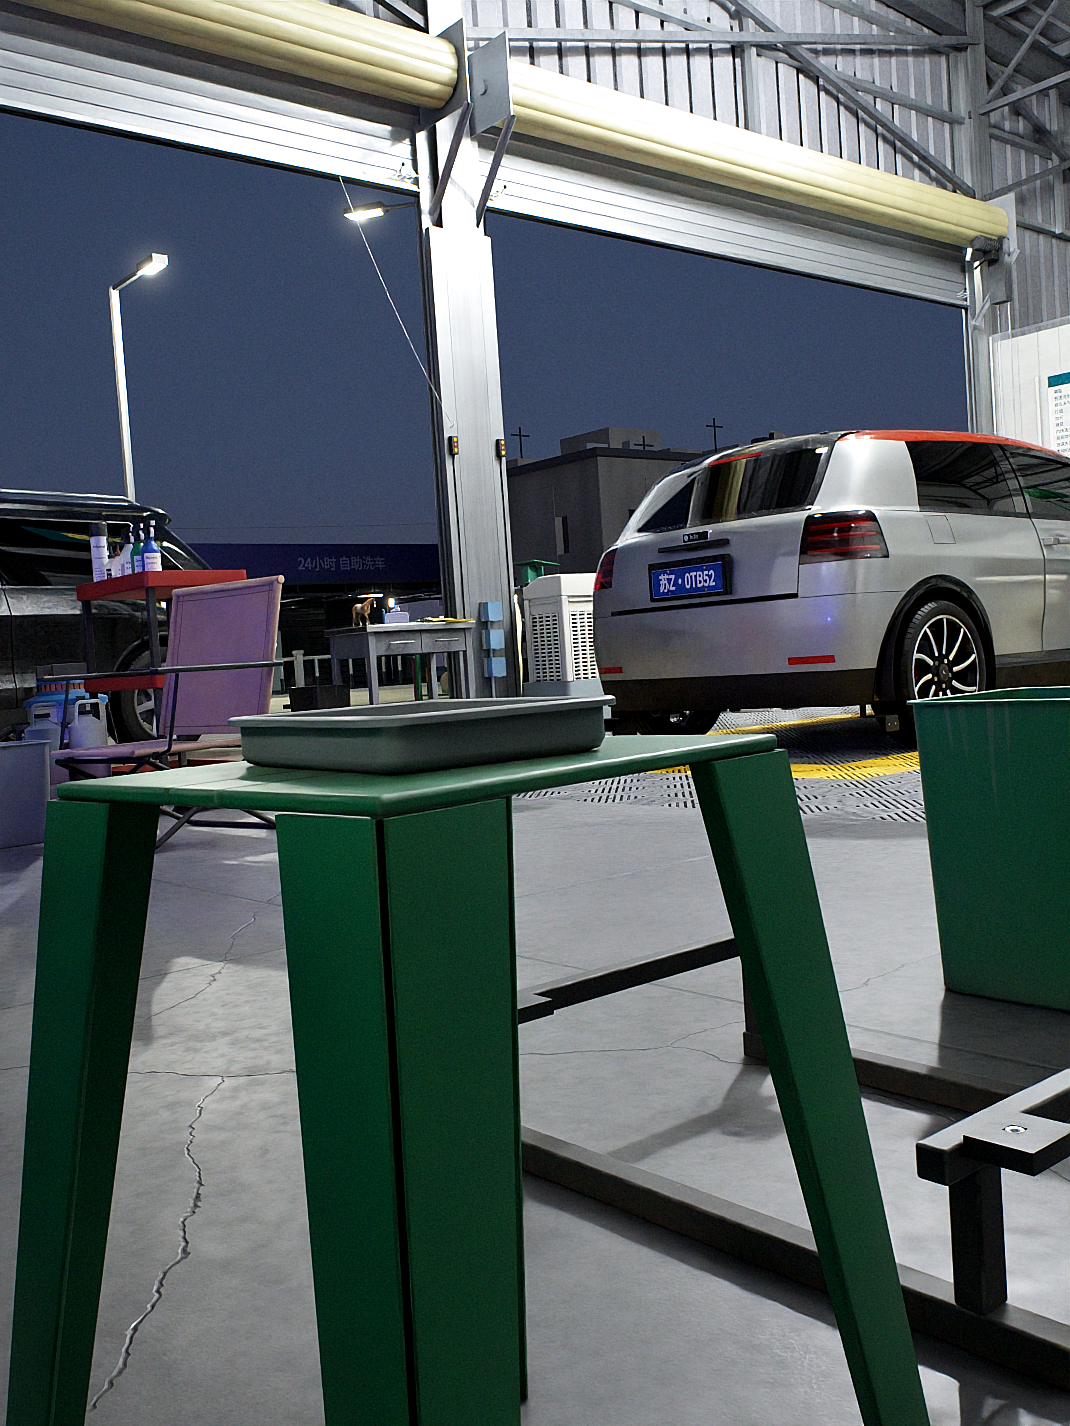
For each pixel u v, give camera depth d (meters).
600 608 6.353
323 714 0.696
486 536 8.050
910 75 11.313
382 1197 0.452
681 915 2.438
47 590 8.127
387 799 0.468
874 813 3.652
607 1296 1.016
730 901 0.681
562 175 8.608
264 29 6.797
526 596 8.134
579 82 8.196
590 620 8.027
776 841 0.624
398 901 0.461
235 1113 1.501
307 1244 1.145
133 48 6.754
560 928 2.396
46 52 6.477
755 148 9.179
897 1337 0.644
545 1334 0.965
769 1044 0.681
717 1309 0.985
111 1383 0.939
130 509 8.896
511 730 0.576
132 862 0.673
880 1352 0.633
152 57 6.822
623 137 8.462
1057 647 6.178
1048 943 1.675
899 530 5.423
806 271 10.084
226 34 6.716
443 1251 0.456
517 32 8.196
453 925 0.477
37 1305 0.630
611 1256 1.083
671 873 2.899
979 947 1.753
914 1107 1.374
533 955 2.194
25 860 3.879
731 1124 1.361
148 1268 1.119
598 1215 1.163
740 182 9.306
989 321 11.631
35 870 3.648
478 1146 0.473
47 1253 0.624
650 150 8.652
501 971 0.491
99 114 6.643
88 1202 0.672
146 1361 0.966
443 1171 0.460
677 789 4.603
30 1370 0.634
